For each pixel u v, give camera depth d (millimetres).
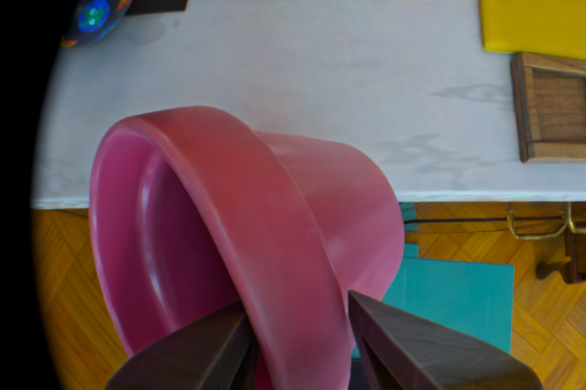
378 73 285
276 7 249
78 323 617
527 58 323
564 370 1298
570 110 349
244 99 237
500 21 330
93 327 644
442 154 304
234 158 105
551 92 342
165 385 50
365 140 278
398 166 287
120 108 188
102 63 178
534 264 1283
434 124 303
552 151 325
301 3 259
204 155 97
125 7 163
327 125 265
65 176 162
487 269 522
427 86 303
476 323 508
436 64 307
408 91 295
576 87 355
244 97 237
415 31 301
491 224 812
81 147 170
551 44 352
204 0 221
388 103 287
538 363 1256
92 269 663
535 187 338
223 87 230
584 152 340
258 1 242
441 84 308
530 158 322
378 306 116
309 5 262
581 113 354
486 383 75
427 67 304
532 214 687
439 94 307
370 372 114
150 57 200
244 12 237
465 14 323
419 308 476
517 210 604
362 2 282
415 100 297
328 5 269
